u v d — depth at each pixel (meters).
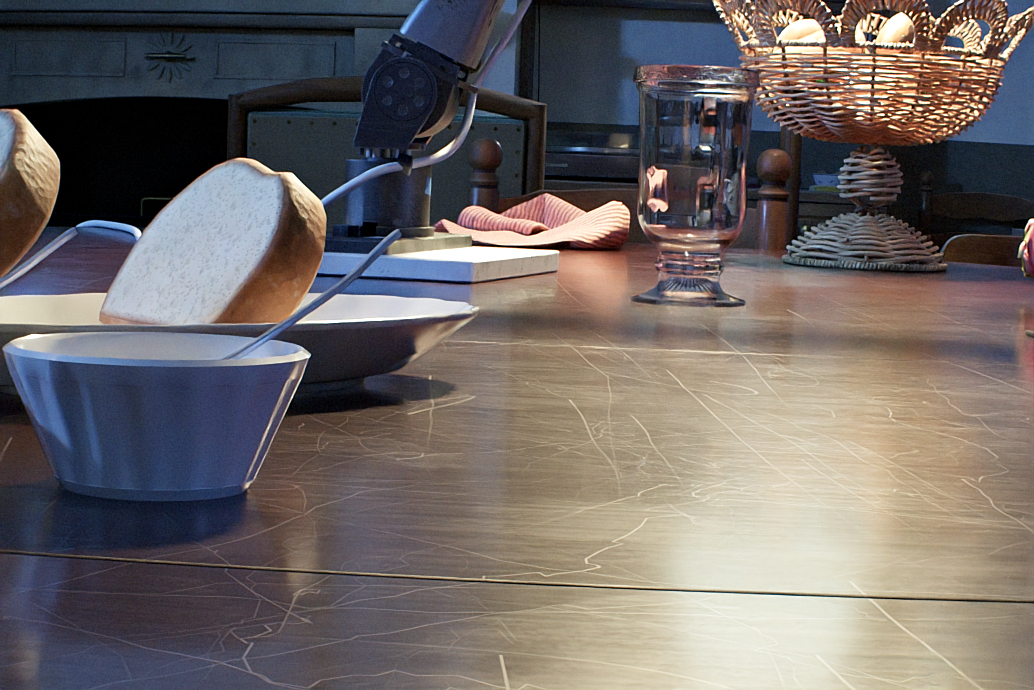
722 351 0.968
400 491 0.527
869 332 1.121
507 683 0.336
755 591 0.418
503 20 5.391
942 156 5.805
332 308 0.835
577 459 0.596
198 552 0.435
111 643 0.350
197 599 0.389
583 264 1.754
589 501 0.523
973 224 5.818
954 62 2.001
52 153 0.677
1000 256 3.203
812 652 0.364
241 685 0.327
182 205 0.770
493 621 0.382
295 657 0.347
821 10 1.794
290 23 5.221
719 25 5.806
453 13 1.490
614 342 0.994
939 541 0.481
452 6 1.490
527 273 1.536
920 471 0.596
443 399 0.732
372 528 0.473
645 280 1.545
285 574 0.416
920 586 0.426
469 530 0.475
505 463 0.583
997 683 0.344
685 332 1.071
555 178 5.870
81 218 5.378
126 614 0.372
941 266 1.899
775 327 1.130
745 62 1.931
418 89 1.493
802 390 0.808
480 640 0.366
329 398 0.722
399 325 0.730
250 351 0.535
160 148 5.907
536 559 0.443
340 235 1.487
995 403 0.786
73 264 1.489
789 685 0.340
